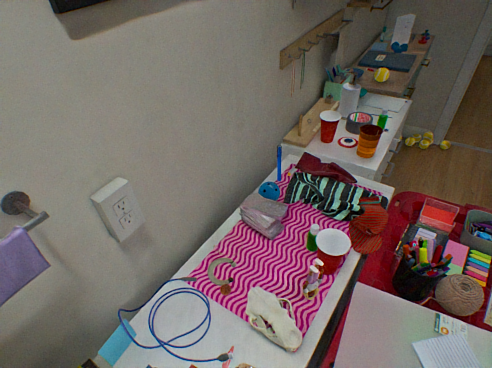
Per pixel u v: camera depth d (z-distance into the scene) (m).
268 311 0.643
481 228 0.803
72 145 0.513
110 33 0.502
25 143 0.451
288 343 0.603
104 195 0.574
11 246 0.404
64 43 0.449
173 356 0.653
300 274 0.777
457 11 1.857
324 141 1.200
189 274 0.800
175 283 0.784
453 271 0.731
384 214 0.863
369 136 1.051
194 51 0.676
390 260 0.758
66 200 0.538
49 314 0.589
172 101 0.672
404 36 1.848
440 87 2.146
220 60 0.762
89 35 0.475
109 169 0.592
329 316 0.693
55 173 0.504
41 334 0.590
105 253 0.658
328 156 1.141
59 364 0.655
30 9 0.401
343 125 1.292
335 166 1.053
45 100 0.454
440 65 2.068
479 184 2.022
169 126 0.690
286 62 1.036
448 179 2.079
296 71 1.162
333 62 1.485
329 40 1.341
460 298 0.633
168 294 0.763
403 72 1.589
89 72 0.495
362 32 1.728
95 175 0.570
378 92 1.483
